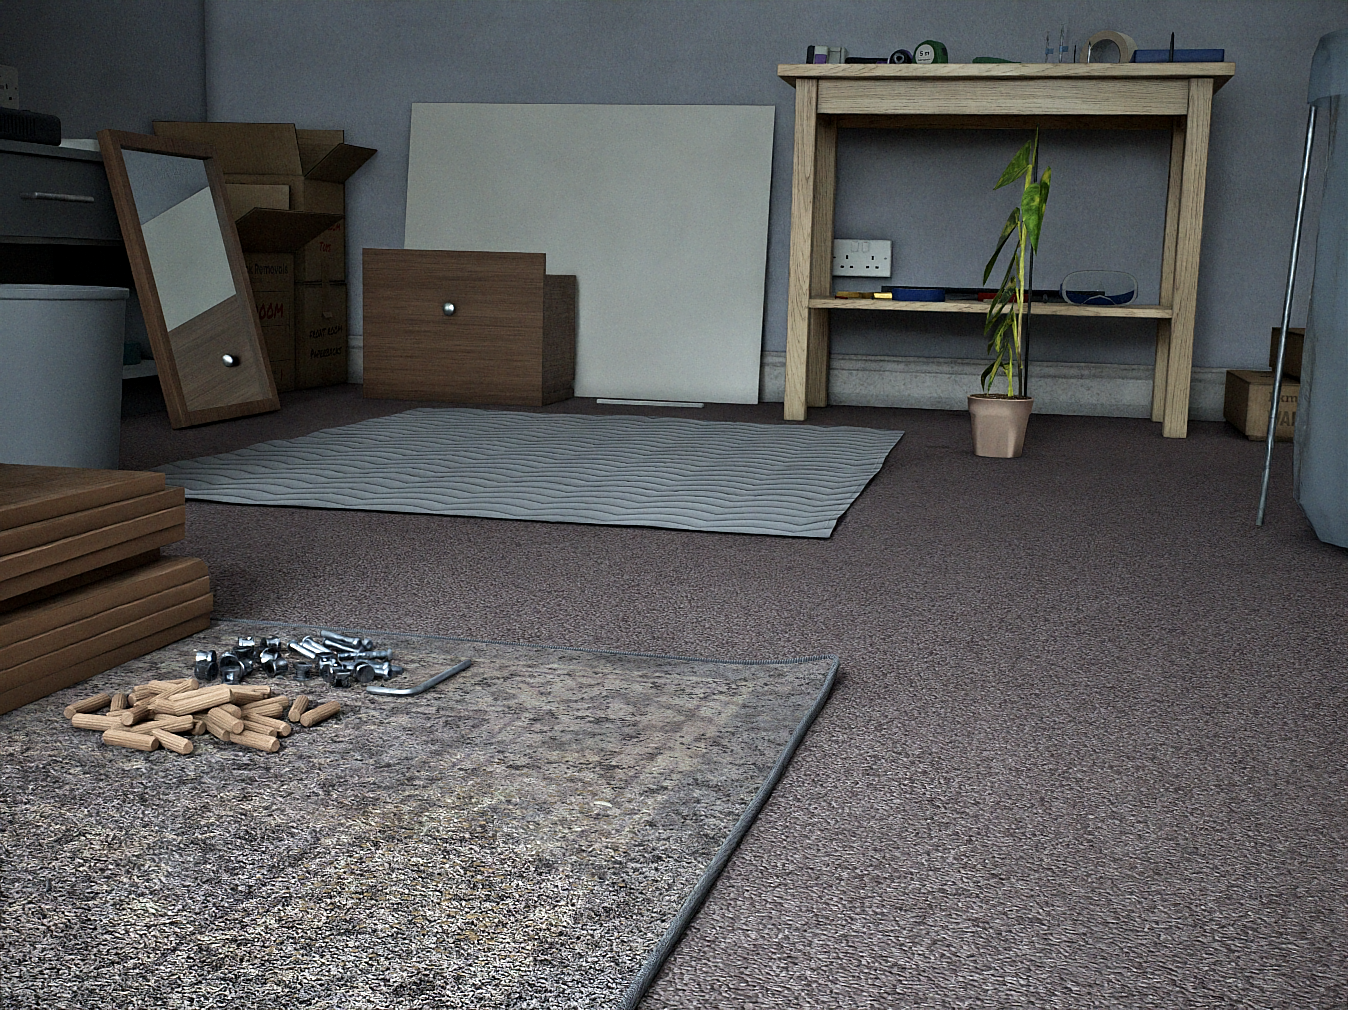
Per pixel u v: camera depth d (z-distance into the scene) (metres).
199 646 1.369
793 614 1.589
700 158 3.942
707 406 3.822
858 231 3.909
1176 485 2.625
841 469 2.691
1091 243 3.800
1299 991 0.787
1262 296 3.738
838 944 0.823
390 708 1.200
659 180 3.962
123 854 0.900
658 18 3.939
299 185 3.888
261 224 3.531
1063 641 1.505
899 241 3.892
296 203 3.896
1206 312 3.768
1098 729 1.221
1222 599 1.719
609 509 2.203
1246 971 0.807
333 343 4.104
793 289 3.499
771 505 2.280
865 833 0.984
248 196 3.889
